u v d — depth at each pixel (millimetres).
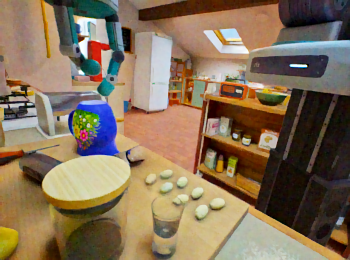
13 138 518
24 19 1411
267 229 298
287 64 343
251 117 1722
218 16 3393
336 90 282
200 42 4670
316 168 492
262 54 408
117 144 502
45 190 159
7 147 428
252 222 309
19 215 254
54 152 427
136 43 4169
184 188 347
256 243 271
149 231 250
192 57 5832
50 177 177
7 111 646
